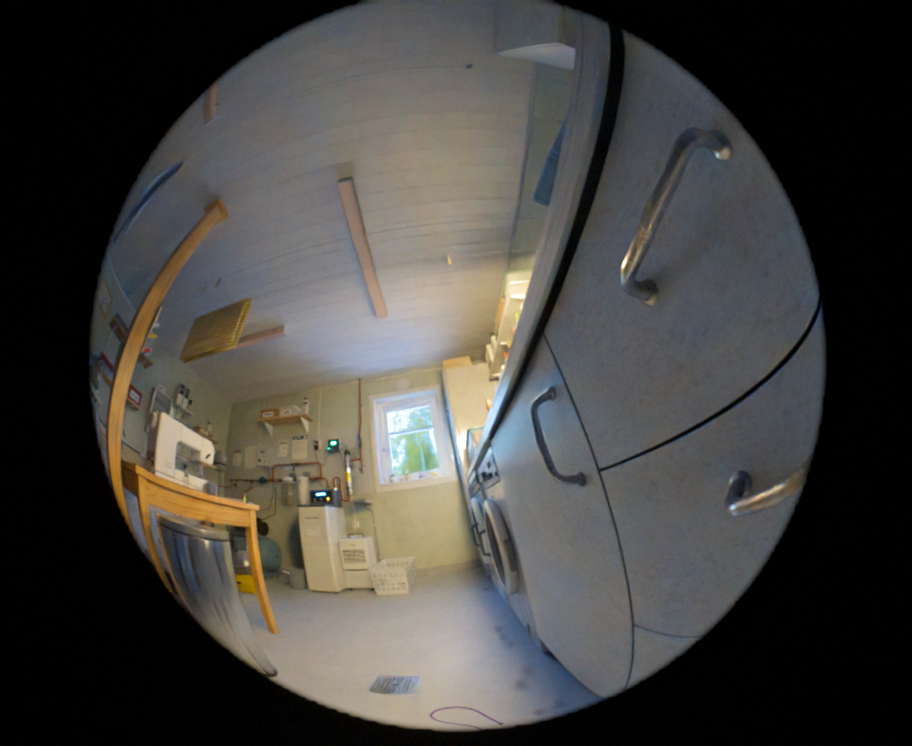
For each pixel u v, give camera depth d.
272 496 2.207
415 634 0.780
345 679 0.308
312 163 1.044
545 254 0.263
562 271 0.300
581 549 0.290
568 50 0.292
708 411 0.113
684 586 0.096
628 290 0.144
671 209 0.113
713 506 0.097
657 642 0.081
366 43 0.503
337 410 2.857
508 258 1.943
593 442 0.262
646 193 0.128
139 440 0.986
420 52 0.633
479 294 2.269
